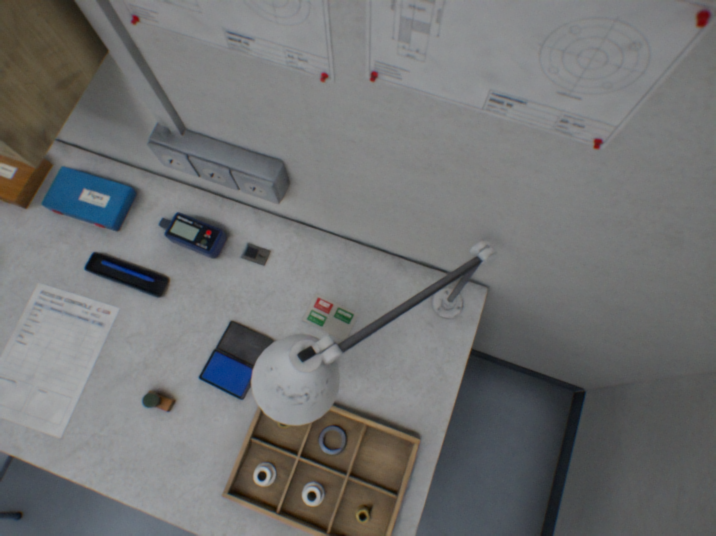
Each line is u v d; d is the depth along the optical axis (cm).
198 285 116.1
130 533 180.8
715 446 107.9
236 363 109.4
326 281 116.0
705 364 114.5
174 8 62.6
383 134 72.8
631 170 60.7
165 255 118.4
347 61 60.6
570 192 69.6
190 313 114.2
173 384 109.6
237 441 106.0
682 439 119.6
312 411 73.4
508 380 194.6
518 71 52.1
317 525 100.6
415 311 113.6
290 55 63.1
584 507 155.1
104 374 110.5
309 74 65.3
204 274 116.9
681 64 44.8
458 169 74.4
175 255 118.4
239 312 114.1
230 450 105.5
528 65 50.8
